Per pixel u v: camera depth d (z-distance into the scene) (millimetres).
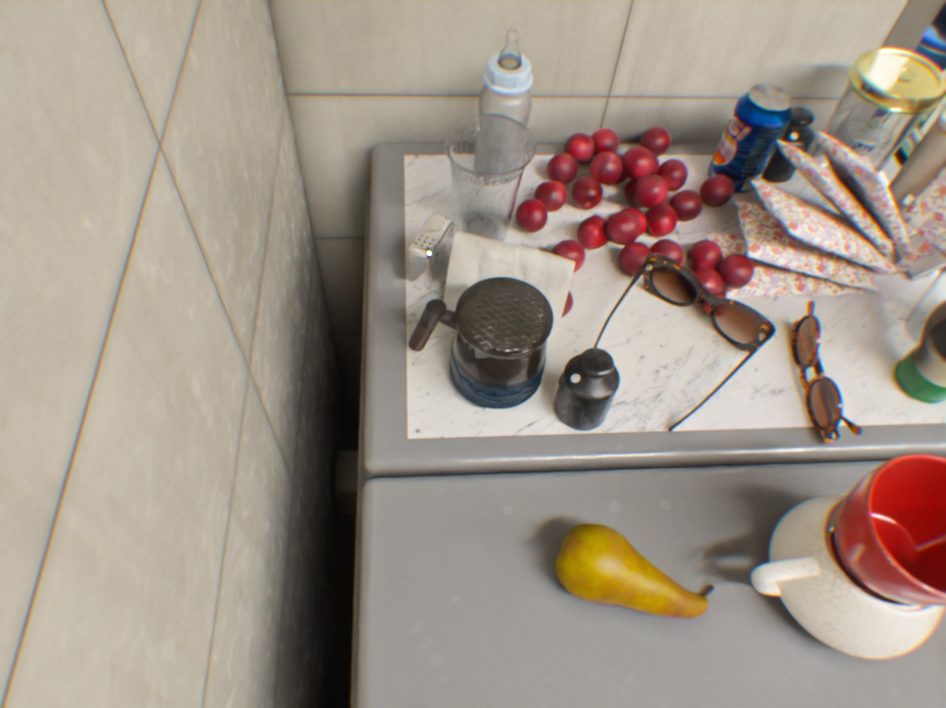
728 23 798
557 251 749
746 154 798
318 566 1020
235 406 574
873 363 723
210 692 490
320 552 1043
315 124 880
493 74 733
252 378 635
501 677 538
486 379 621
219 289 534
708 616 572
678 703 534
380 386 678
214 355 517
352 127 887
